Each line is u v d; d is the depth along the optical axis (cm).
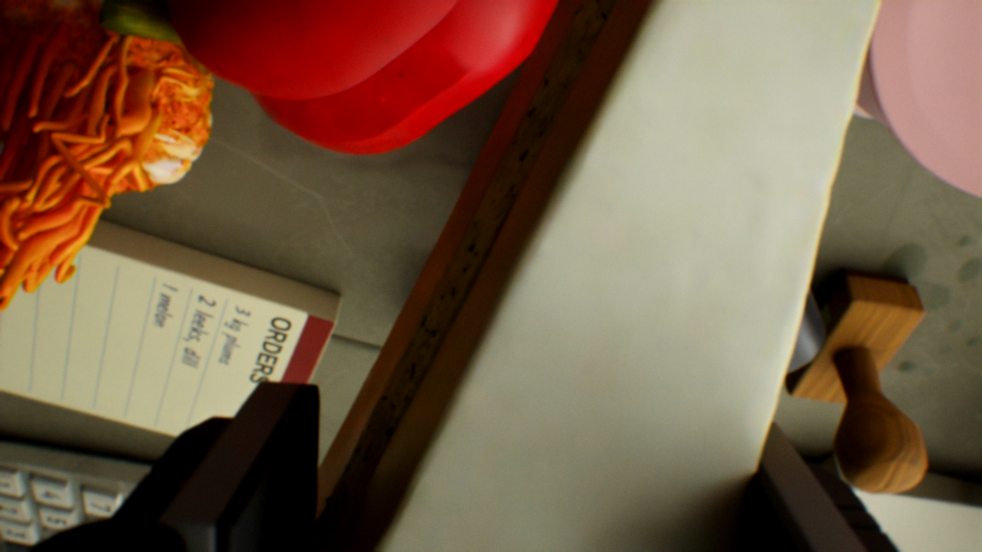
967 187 19.8
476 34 18.0
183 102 25.3
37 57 24.3
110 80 24.5
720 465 9.5
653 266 9.1
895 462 28.3
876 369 31.5
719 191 9.2
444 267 12.0
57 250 22.7
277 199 30.9
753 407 9.5
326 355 36.9
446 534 8.9
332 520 11.1
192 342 34.5
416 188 30.2
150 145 24.3
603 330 9.1
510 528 9.1
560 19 12.7
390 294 34.0
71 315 33.7
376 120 19.3
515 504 9.1
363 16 17.3
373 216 31.2
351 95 18.9
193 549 7.9
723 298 9.4
